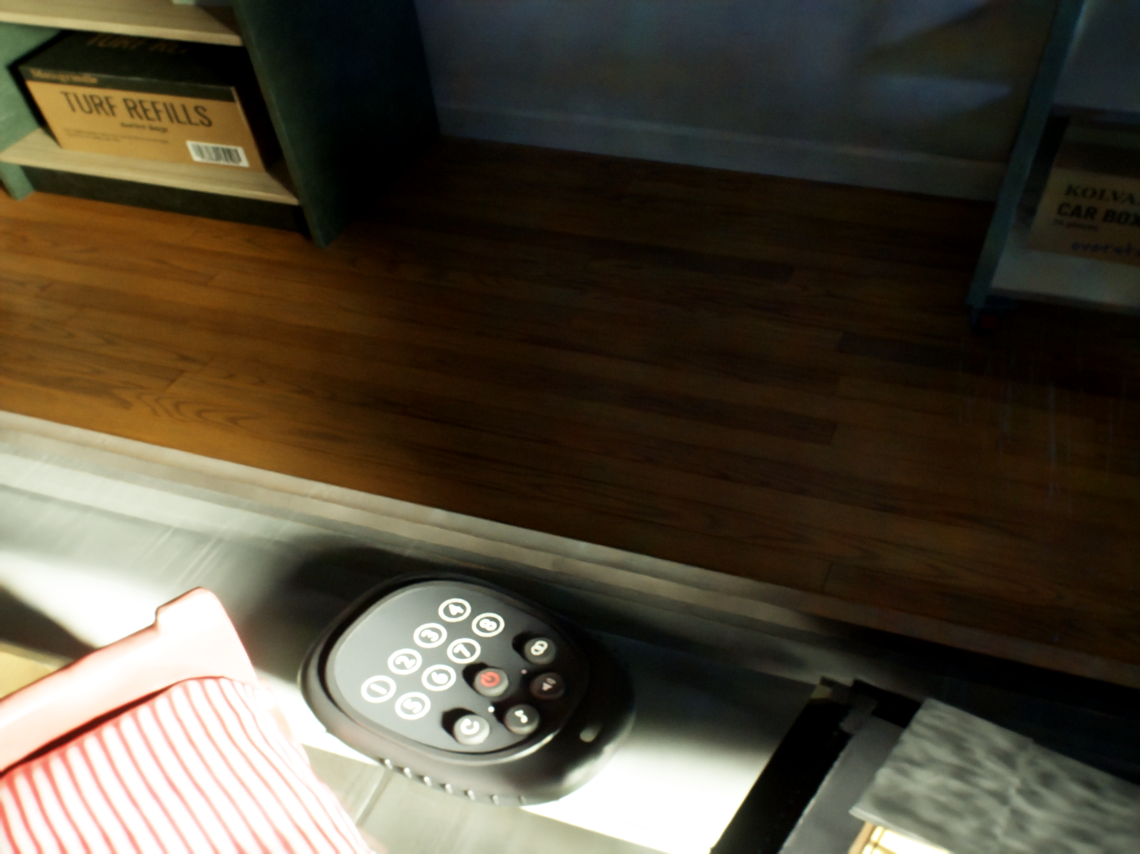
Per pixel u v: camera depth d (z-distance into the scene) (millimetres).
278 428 1671
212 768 203
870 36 1844
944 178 2006
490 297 1884
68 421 1709
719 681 311
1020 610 1352
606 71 2069
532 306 1859
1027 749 224
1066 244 1625
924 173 2011
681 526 1482
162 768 202
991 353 1705
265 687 249
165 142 2026
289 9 1729
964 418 1604
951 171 1989
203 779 200
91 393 1756
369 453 1620
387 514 1528
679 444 1597
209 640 219
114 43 2032
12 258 2057
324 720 279
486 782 263
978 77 1840
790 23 1871
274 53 1725
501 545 332
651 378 1707
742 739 292
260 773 204
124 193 2141
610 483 1548
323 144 1920
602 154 2216
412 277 1940
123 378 1779
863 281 1858
